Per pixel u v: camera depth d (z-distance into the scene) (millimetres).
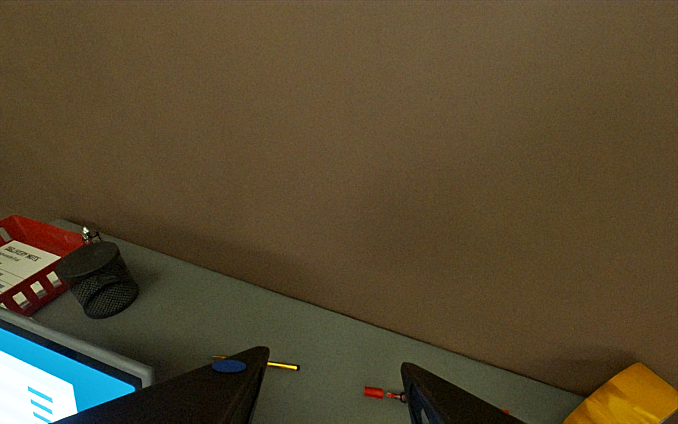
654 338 307
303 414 361
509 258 326
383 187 344
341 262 433
